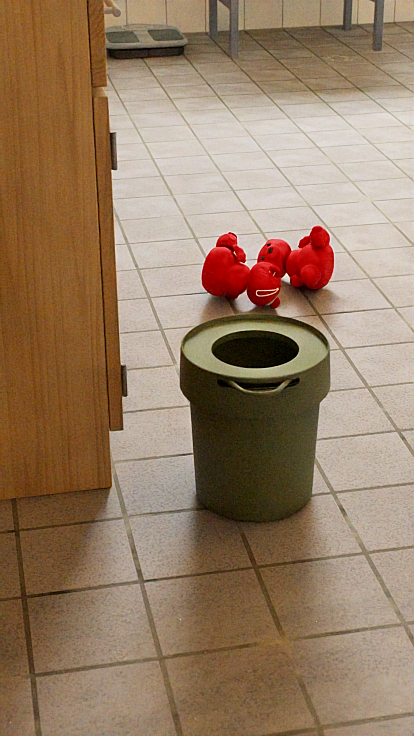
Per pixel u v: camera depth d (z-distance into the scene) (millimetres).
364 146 3272
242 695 1371
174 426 1920
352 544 1630
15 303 1606
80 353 1657
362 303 2340
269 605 1516
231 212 2812
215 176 3052
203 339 1676
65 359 1657
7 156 1518
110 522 1682
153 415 1953
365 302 2345
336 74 4005
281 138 3348
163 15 4570
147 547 1628
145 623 1485
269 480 1643
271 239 2459
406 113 3566
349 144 3290
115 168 1563
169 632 1470
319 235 2354
